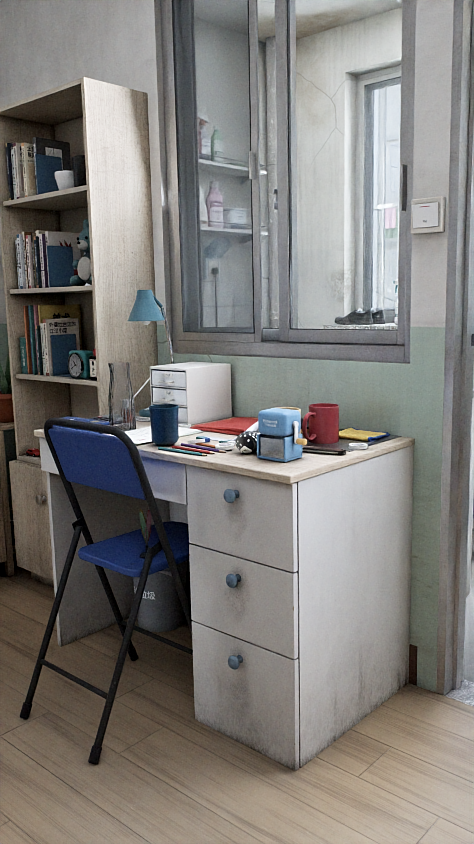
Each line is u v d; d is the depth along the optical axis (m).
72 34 2.716
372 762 1.761
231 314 2.417
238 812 1.599
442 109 1.818
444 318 1.891
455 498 1.979
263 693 1.766
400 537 1.998
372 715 1.959
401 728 1.897
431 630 2.046
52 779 1.724
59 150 2.692
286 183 2.235
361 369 2.080
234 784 1.692
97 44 2.632
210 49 2.320
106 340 2.470
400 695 2.055
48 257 2.654
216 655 1.861
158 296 2.602
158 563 1.904
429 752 1.794
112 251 2.453
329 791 1.661
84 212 2.807
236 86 2.270
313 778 1.707
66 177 2.497
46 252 2.669
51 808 1.625
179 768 1.754
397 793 1.649
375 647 1.954
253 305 2.340
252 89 2.224
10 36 2.974
